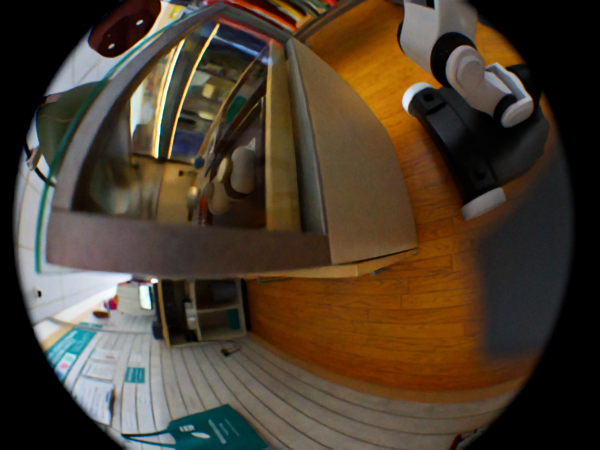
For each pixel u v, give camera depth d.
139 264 0.061
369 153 0.331
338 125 0.253
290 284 1.225
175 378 0.617
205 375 0.748
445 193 0.541
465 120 0.334
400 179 0.540
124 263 0.055
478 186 0.311
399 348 0.592
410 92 0.476
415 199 0.650
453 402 0.207
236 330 1.611
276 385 0.732
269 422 0.414
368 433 0.272
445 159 0.458
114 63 0.697
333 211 0.180
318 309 1.007
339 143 0.234
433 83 0.502
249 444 0.241
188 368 0.779
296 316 1.146
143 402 0.276
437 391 0.343
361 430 0.302
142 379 0.454
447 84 0.162
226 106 0.456
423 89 0.389
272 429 0.366
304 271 0.258
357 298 0.823
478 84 0.108
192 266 0.081
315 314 1.020
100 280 2.077
